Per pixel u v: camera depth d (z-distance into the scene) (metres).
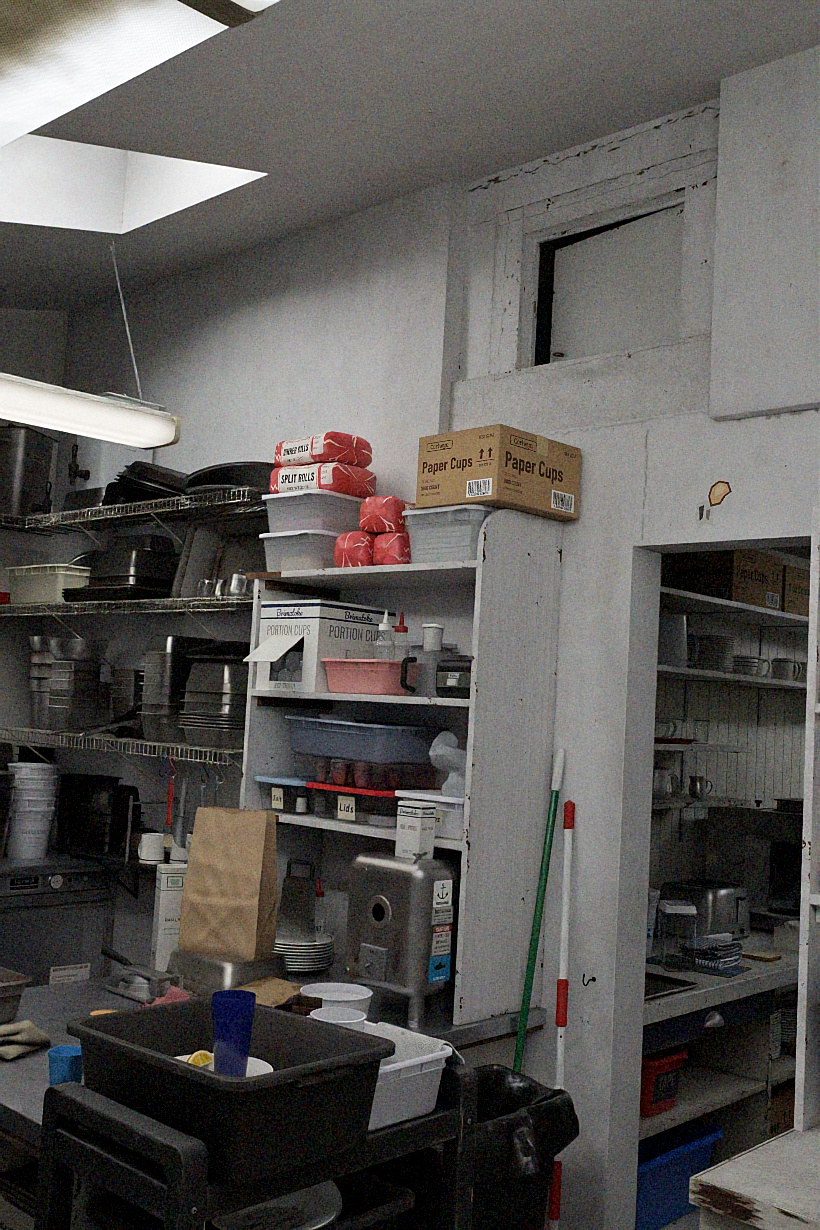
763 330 2.979
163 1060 1.986
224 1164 1.912
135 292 5.036
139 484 4.197
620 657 3.231
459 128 3.311
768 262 2.987
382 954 3.052
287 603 3.671
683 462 3.156
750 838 4.688
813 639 2.542
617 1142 3.147
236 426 4.477
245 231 4.236
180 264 4.659
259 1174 1.930
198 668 3.980
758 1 2.630
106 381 5.124
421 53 2.726
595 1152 3.139
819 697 2.542
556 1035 3.256
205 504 3.987
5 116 1.691
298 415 4.240
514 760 3.223
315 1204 2.237
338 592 3.985
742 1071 3.926
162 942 3.418
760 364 2.976
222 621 4.423
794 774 5.490
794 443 2.948
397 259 3.971
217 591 4.210
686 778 4.797
